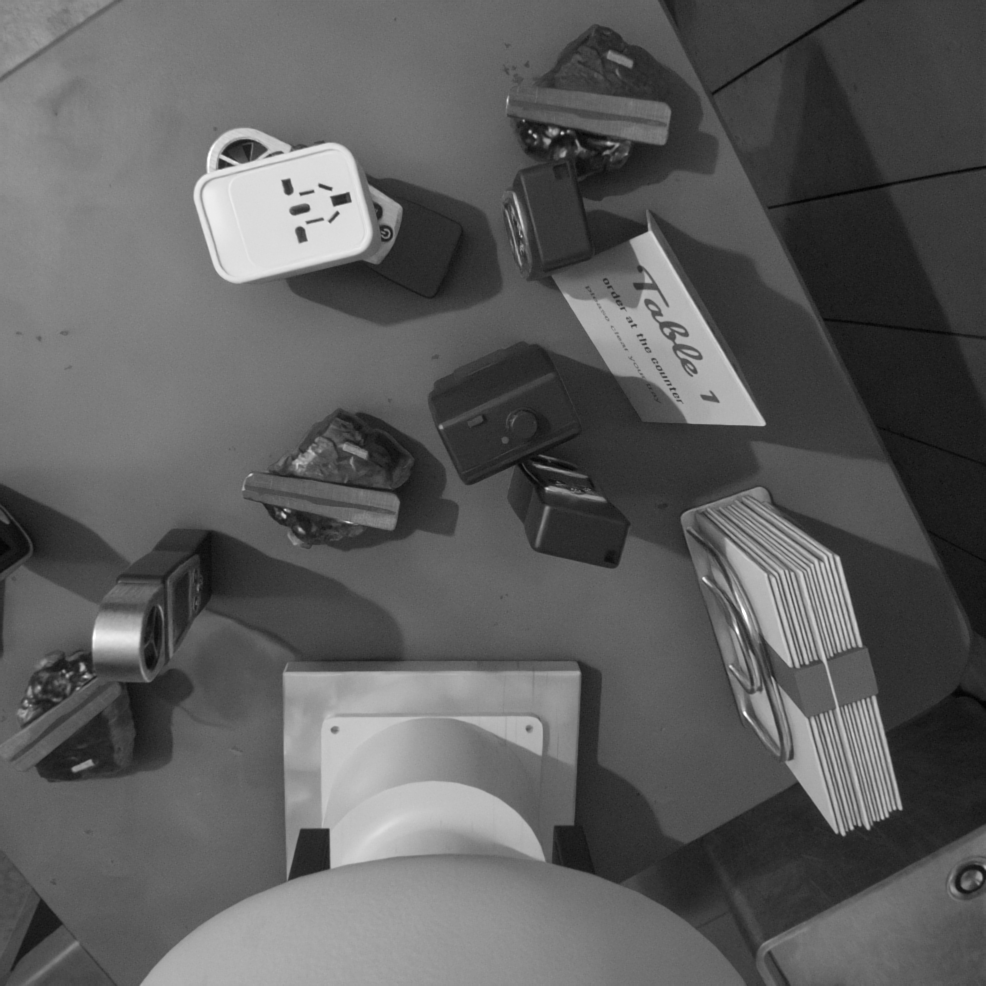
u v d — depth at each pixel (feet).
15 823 1.856
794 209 3.455
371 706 1.788
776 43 2.899
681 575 1.844
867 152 2.721
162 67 1.579
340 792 1.672
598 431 1.769
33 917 3.322
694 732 1.919
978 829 3.631
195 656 1.807
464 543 1.798
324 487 1.622
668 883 4.708
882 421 3.714
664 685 1.891
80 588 1.762
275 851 1.908
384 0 1.583
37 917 3.339
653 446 1.783
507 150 1.649
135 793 1.859
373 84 1.610
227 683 1.819
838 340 3.712
